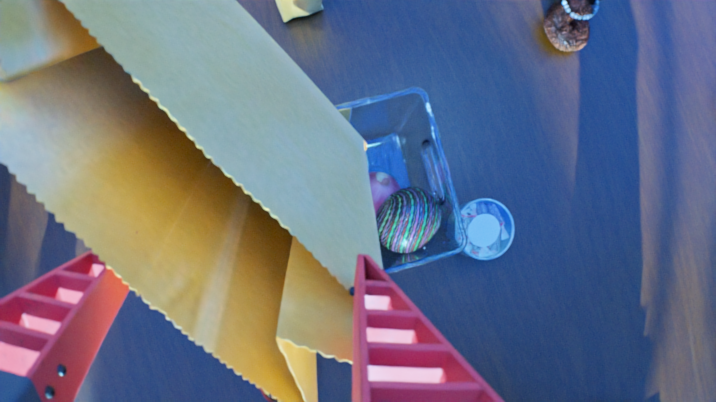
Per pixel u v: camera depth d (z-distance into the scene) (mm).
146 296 146
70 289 137
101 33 138
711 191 655
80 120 183
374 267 164
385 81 652
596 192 649
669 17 673
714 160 659
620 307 639
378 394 113
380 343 127
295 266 199
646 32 670
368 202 283
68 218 137
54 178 143
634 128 657
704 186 655
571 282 640
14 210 627
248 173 168
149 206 187
